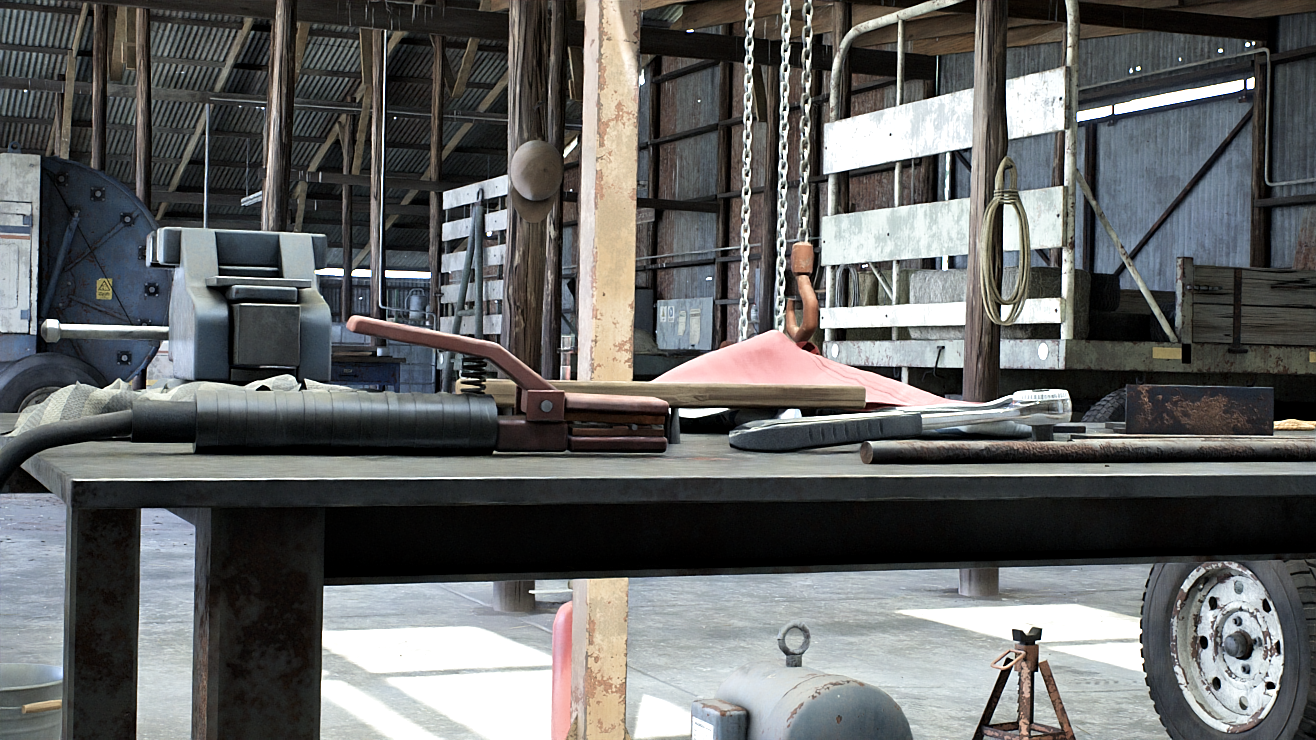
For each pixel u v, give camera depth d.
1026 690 4.066
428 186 20.659
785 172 2.883
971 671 5.300
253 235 1.438
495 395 1.091
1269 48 13.498
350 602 6.510
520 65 6.308
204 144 26.456
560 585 7.136
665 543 0.939
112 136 25.849
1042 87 8.409
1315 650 3.645
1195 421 1.509
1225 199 14.179
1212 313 8.563
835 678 2.870
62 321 12.235
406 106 25.588
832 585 7.326
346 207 24.651
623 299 3.786
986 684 5.086
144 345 12.457
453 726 4.345
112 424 0.899
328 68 24.116
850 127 10.066
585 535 0.922
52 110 24.802
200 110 25.159
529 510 0.911
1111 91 15.086
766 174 17.176
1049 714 4.659
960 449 0.985
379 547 0.881
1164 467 0.995
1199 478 0.938
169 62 23.340
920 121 9.390
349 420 0.936
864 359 9.920
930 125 9.300
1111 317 9.381
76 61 23.315
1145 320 9.456
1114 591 7.326
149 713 4.424
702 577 7.507
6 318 11.871
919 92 18.171
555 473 0.826
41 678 3.538
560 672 3.940
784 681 2.934
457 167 28.184
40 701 3.347
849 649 5.667
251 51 23.377
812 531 0.972
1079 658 5.585
